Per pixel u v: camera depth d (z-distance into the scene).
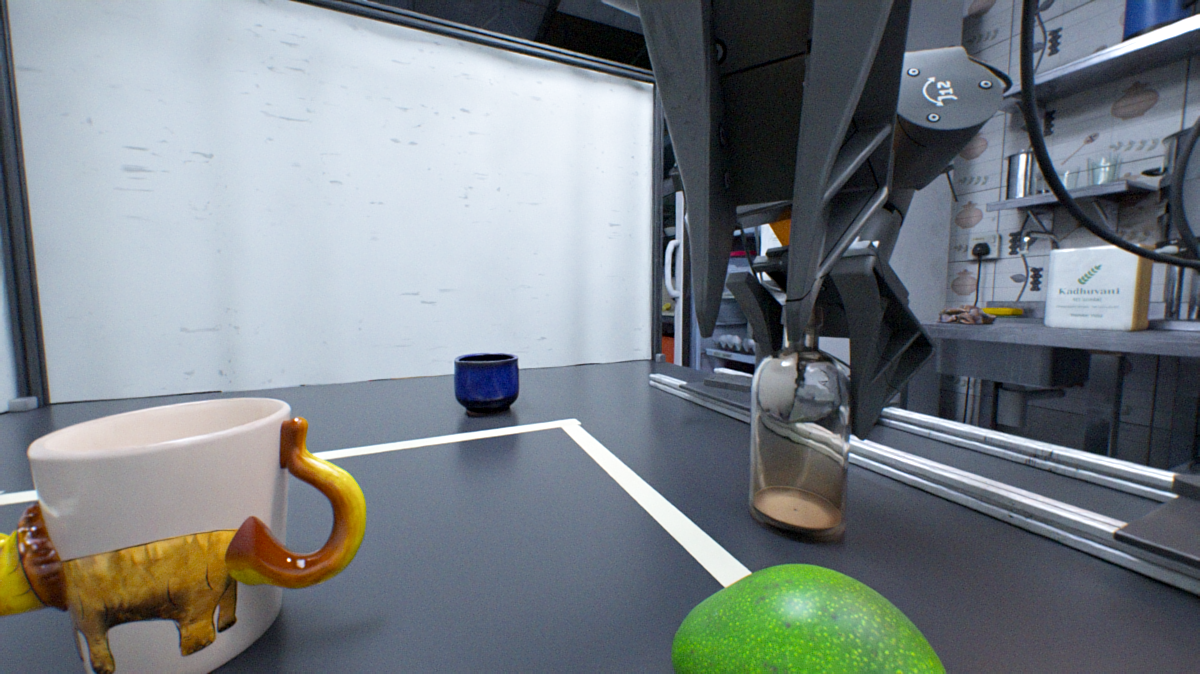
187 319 0.672
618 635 0.187
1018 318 1.388
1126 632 0.187
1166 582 0.218
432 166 0.800
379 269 0.775
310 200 0.724
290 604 0.207
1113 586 0.217
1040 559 0.239
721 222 0.131
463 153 0.815
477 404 0.528
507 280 0.871
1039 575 0.226
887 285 0.232
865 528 0.272
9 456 0.406
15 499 0.318
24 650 0.181
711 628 0.146
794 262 0.101
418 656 0.177
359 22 0.736
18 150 0.572
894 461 0.344
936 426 0.437
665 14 0.117
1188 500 0.256
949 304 1.651
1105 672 0.167
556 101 0.886
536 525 0.278
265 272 0.704
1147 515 0.239
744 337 1.951
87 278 0.625
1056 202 1.310
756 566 0.234
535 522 0.282
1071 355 1.091
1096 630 0.188
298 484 0.342
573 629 0.191
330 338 0.745
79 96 0.606
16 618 0.199
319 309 0.739
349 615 0.200
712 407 0.561
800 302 0.101
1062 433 1.367
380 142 0.763
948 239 1.501
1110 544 0.238
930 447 0.417
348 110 0.735
